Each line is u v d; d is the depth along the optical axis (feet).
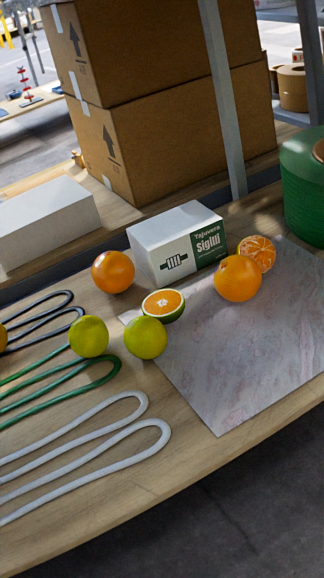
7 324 3.213
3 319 3.266
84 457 2.256
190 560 2.313
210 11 3.106
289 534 2.317
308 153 3.228
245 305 2.882
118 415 2.436
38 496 2.126
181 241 3.080
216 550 2.333
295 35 11.417
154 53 3.554
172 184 4.153
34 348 2.967
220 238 3.206
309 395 2.292
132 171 3.914
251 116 4.224
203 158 4.184
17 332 3.124
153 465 2.164
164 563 2.325
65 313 3.181
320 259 3.076
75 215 3.819
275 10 4.881
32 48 19.552
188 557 2.330
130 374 2.645
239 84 4.014
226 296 2.830
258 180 4.365
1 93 12.596
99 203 4.332
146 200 4.101
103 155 4.207
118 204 4.239
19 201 4.019
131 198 4.073
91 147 4.404
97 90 3.508
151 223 3.262
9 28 26.663
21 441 2.407
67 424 2.437
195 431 2.270
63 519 2.010
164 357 2.683
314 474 2.567
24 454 2.327
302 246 3.238
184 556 2.338
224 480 2.665
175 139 3.966
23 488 2.164
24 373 2.798
